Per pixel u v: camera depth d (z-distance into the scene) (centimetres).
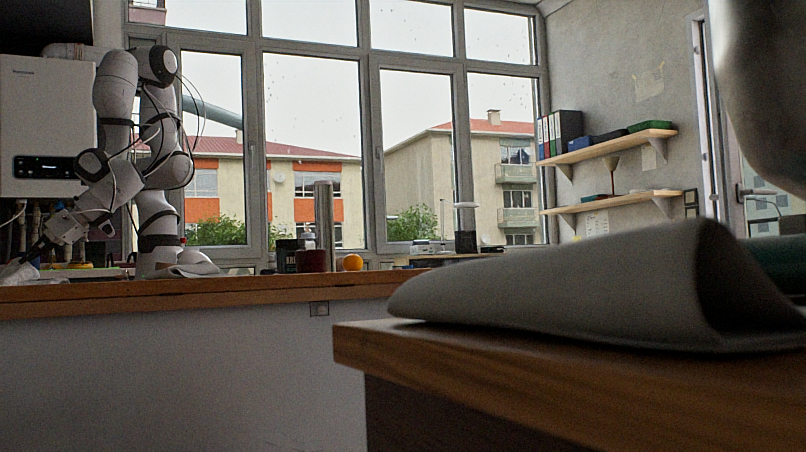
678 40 348.4
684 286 15.6
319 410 163.1
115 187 171.6
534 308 21.5
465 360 22.2
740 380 13.1
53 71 300.2
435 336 25.2
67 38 331.7
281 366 160.3
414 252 382.7
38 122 295.9
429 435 28.7
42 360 140.0
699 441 13.4
